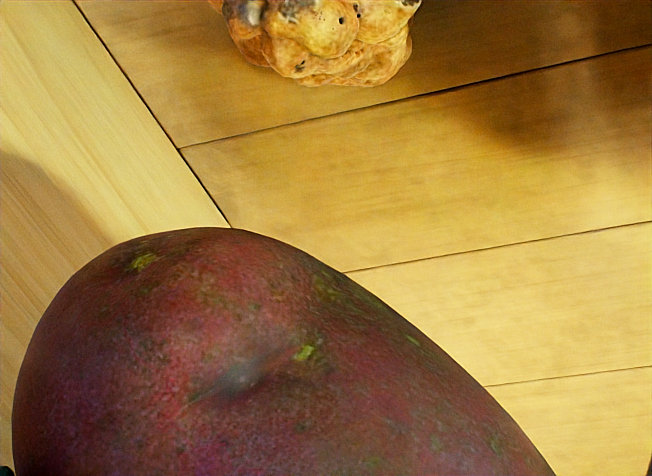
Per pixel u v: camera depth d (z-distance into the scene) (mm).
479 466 187
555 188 311
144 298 187
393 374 190
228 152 325
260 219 338
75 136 296
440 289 341
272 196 332
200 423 181
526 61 290
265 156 323
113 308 189
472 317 345
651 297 327
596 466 373
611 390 352
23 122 283
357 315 198
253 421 181
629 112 293
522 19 283
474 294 339
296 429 181
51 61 293
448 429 188
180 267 190
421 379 192
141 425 182
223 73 309
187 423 181
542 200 314
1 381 265
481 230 325
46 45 293
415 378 192
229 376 182
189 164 330
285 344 187
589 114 296
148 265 195
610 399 354
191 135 324
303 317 191
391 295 346
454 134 307
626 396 352
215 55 306
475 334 349
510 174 311
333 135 315
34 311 276
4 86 280
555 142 303
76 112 297
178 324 184
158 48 309
